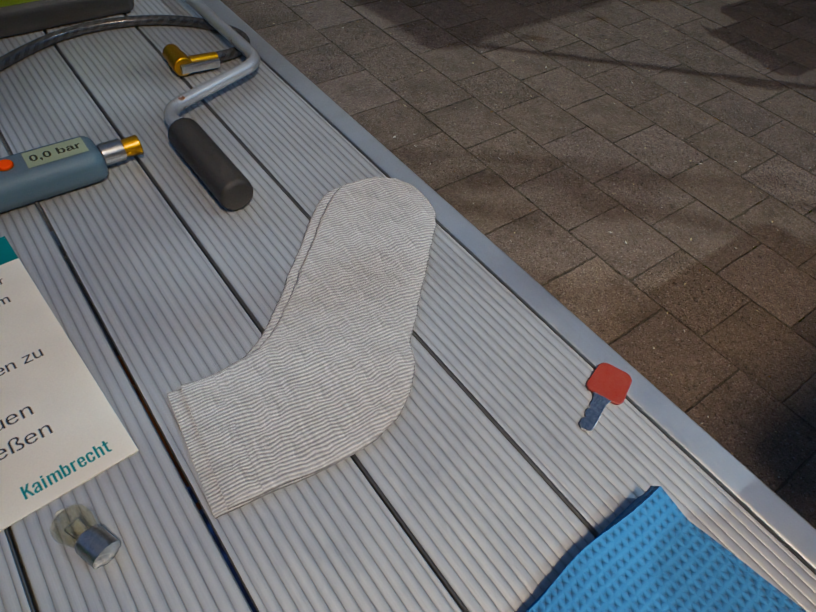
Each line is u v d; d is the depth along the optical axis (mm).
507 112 1509
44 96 541
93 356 369
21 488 313
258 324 396
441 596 295
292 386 359
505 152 1399
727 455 356
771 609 290
